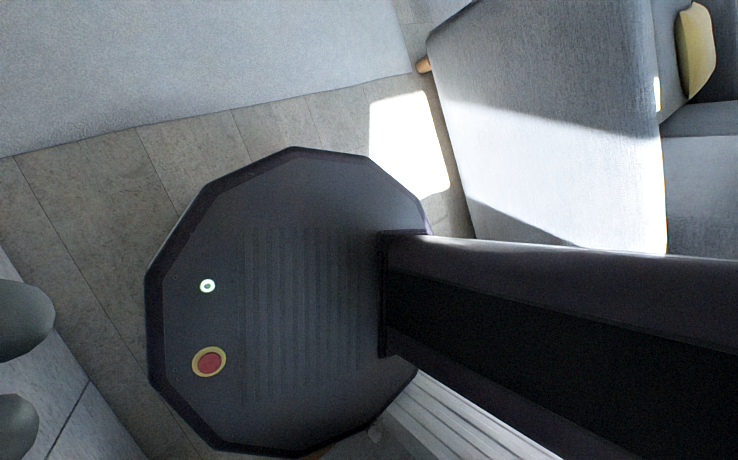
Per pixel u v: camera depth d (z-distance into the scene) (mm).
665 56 1218
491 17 732
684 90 1348
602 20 570
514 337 378
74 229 541
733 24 1493
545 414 344
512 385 380
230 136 688
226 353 467
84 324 551
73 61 529
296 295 528
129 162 585
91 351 557
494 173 909
